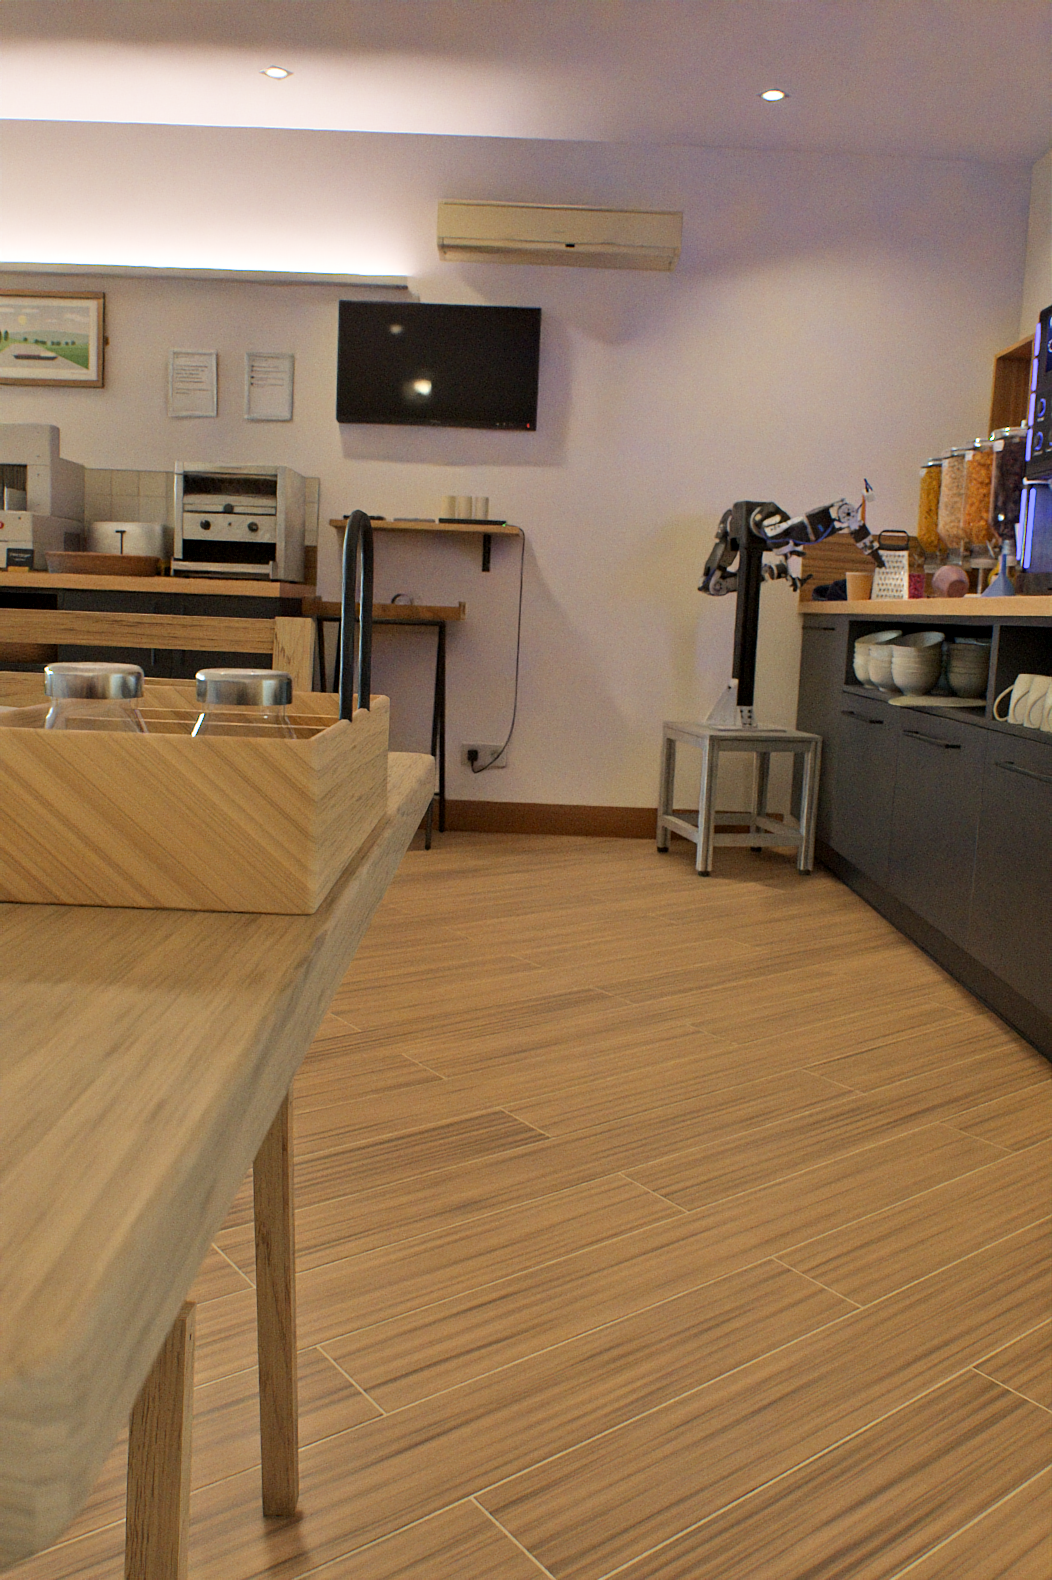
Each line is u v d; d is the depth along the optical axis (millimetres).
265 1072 287
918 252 4541
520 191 4510
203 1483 1201
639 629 4718
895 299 4563
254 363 4582
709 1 3412
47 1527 162
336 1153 1949
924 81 3851
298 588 4331
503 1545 1139
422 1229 1722
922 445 4632
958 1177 1957
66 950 344
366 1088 2218
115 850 390
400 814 601
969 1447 1302
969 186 4511
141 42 3810
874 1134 2109
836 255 4542
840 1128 2129
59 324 4555
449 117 4323
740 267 4547
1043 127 4155
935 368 4595
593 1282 1604
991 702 2769
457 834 4737
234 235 4527
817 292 4559
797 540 3883
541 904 3668
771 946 3305
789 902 3832
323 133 4482
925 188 4512
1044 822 2462
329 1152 1952
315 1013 358
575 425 4620
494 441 4626
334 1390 1357
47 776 386
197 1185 227
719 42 3658
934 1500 1220
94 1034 279
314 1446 1264
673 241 4342
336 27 3666
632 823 4803
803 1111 2197
